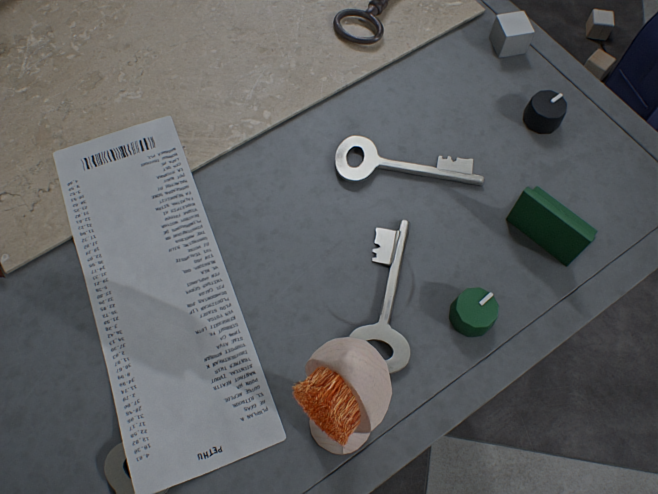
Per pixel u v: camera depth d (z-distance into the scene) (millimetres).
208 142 351
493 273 320
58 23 392
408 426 285
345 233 330
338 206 337
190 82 371
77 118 358
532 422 1009
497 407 1019
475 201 340
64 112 360
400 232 325
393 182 345
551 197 337
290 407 288
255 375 294
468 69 383
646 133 365
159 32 390
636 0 1456
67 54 381
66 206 331
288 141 356
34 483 271
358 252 325
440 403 289
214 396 289
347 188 342
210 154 348
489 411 1016
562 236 306
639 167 351
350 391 167
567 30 1408
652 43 1007
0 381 292
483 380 295
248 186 342
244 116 360
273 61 380
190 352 299
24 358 297
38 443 279
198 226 330
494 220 334
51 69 375
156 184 337
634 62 1058
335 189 342
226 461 276
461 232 331
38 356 297
